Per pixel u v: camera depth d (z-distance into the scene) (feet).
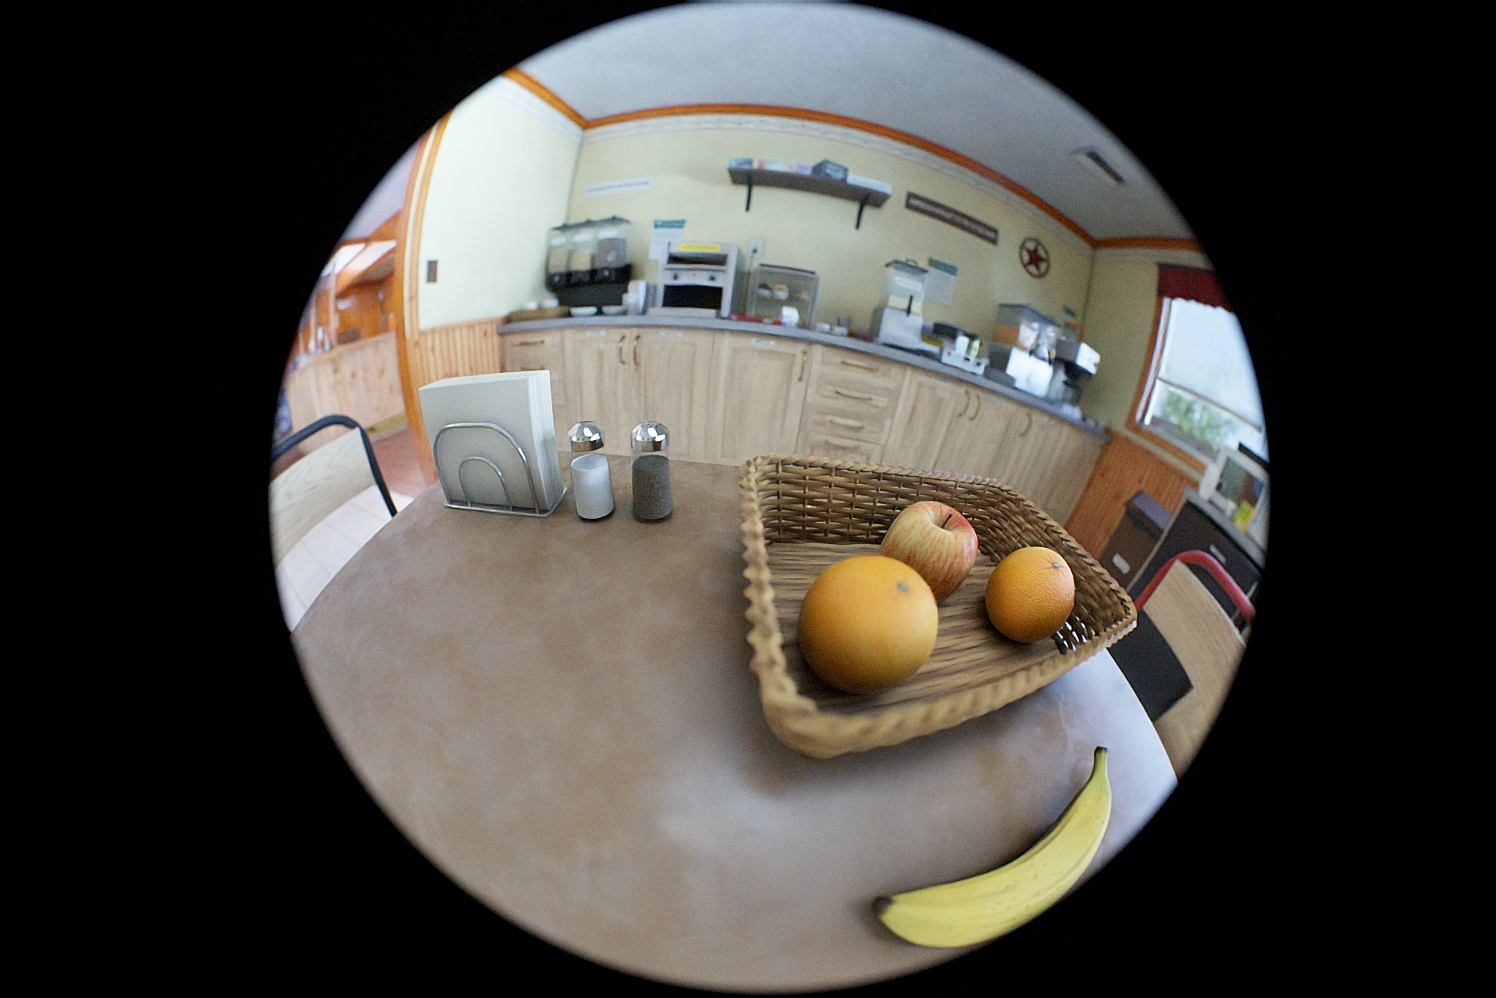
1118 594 0.469
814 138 3.678
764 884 0.222
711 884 0.214
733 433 5.044
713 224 4.762
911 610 0.429
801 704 0.277
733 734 0.440
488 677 0.394
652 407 4.838
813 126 3.511
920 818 0.308
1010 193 3.685
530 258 3.998
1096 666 0.536
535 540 0.742
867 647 0.413
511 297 3.958
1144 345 3.191
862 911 0.177
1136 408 3.671
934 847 0.257
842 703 0.500
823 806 0.339
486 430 0.684
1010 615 0.580
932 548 0.640
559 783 0.291
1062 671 0.311
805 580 0.778
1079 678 0.514
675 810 0.309
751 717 0.472
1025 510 0.833
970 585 0.821
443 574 0.543
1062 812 0.222
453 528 0.686
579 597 0.625
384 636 0.332
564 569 0.683
